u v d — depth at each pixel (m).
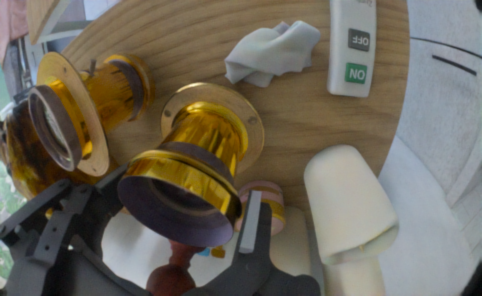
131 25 0.112
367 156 0.143
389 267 0.128
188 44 0.118
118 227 0.325
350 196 0.093
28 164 0.081
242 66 0.105
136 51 0.126
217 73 0.128
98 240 0.055
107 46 0.125
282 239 0.162
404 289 0.074
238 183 0.192
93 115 0.067
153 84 0.138
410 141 0.319
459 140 0.109
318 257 0.207
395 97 0.103
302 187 0.180
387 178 0.286
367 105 0.116
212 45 0.117
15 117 0.068
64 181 0.060
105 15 0.106
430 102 0.213
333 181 0.114
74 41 0.122
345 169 0.113
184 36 0.115
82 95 0.061
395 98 0.103
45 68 0.055
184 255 0.134
